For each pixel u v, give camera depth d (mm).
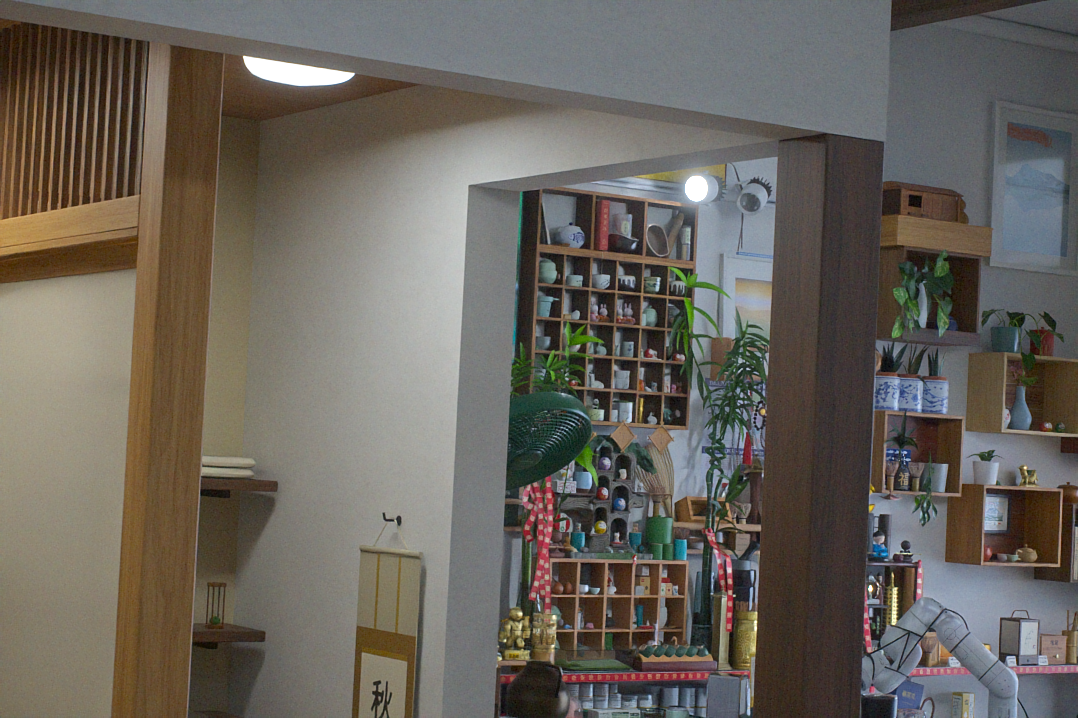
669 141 3691
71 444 3436
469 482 4224
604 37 3122
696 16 3214
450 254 4267
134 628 3055
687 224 7530
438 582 4225
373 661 4377
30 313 3625
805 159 3392
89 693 3310
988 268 8406
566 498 7090
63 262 3507
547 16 3068
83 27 2790
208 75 3110
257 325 4958
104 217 3245
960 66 8333
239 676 4918
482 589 4238
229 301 4966
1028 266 8492
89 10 2693
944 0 7507
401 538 4354
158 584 3061
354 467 4535
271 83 4484
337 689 4534
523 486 7203
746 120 3275
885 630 7836
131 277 3279
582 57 3101
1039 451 8550
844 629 3362
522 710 6598
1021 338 8501
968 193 8350
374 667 4372
